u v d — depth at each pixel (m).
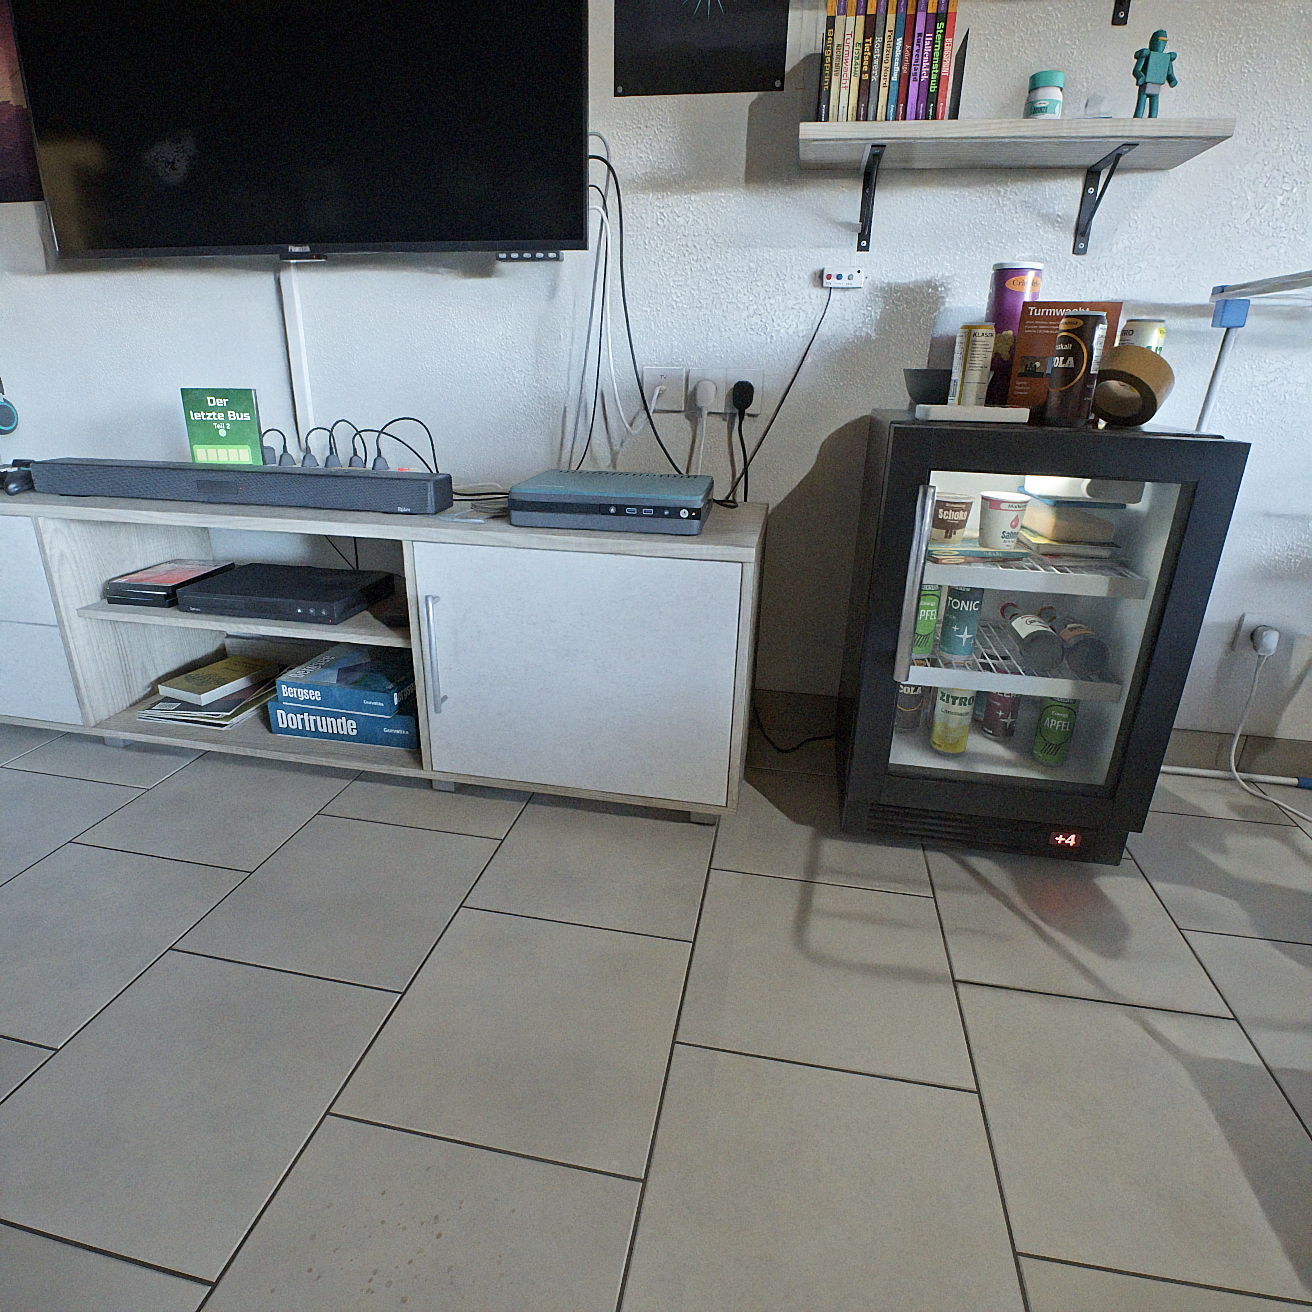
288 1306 0.630
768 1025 0.925
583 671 1.223
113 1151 0.750
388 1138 0.776
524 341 1.511
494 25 1.237
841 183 1.317
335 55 1.297
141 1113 0.791
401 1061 0.864
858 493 1.489
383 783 1.435
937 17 1.077
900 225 1.321
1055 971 1.016
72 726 1.478
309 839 1.262
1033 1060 0.881
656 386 1.483
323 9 1.275
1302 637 1.420
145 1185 0.720
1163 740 1.072
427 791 1.412
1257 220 1.219
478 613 1.224
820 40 1.250
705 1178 0.745
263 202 1.405
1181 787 1.481
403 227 1.374
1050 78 1.105
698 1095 0.833
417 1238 0.685
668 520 1.156
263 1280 0.648
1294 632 1.420
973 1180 0.746
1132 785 1.102
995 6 1.191
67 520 1.383
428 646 1.262
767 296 1.401
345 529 1.218
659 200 1.380
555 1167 0.752
